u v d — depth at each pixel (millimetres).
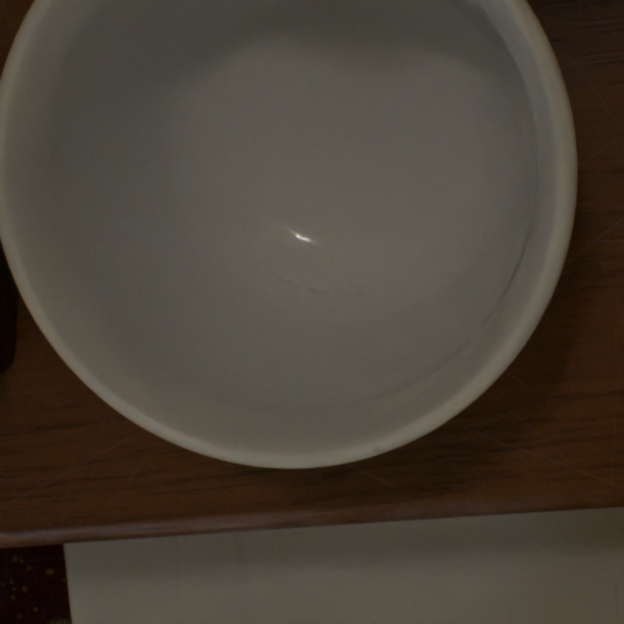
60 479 323
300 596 501
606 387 298
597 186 291
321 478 312
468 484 306
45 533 327
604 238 292
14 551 1330
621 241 292
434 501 309
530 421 302
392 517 312
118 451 319
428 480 308
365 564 495
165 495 319
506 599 488
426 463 307
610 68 286
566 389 299
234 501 317
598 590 482
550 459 302
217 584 506
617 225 291
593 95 288
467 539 487
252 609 505
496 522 484
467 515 310
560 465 302
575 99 289
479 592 489
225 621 508
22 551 1329
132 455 319
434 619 494
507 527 483
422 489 308
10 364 319
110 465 320
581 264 294
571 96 289
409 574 493
